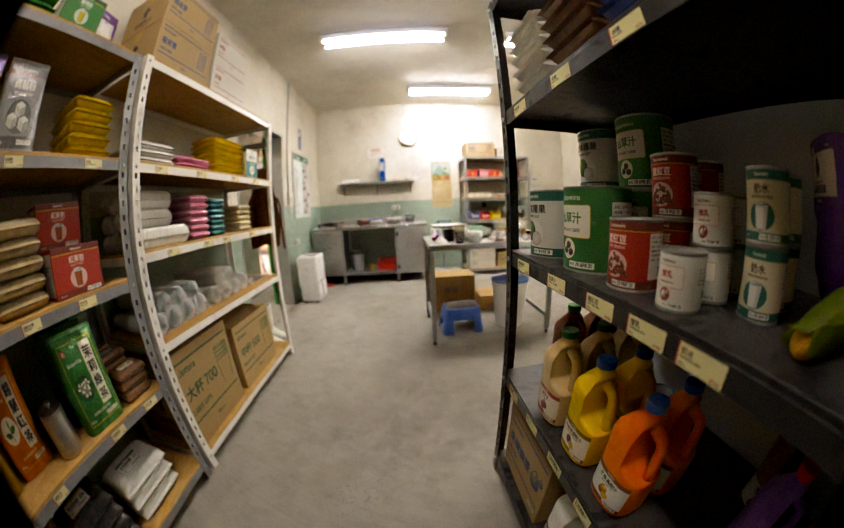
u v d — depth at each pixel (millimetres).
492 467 1014
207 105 1209
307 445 1148
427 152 4602
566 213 563
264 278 1870
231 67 1226
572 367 603
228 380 1233
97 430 358
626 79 434
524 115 771
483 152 4281
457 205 4783
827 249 105
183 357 920
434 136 4565
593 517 334
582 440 474
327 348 2218
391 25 2132
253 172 1677
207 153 1232
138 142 649
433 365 1941
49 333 317
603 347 634
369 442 1205
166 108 1046
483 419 1346
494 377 1735
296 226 3571
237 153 1477
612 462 359
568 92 561
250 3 1388
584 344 680
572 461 496
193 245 1047
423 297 3504
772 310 176
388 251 4827
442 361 1990
